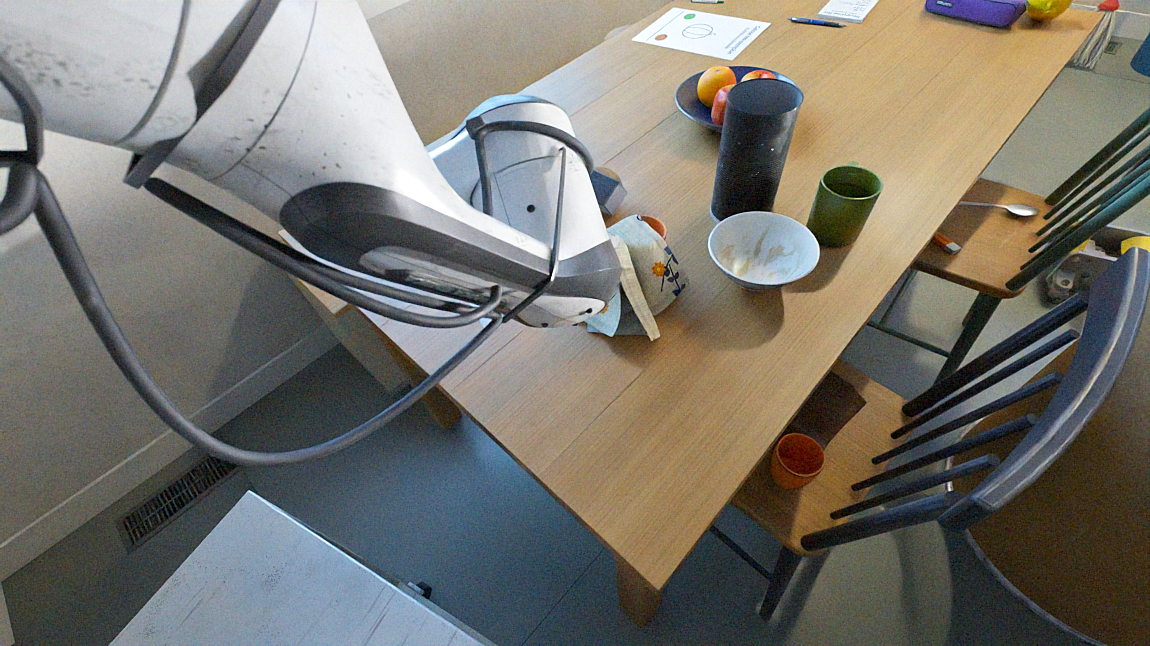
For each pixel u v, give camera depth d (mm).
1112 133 2024
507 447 628
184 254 1277
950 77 1038
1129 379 801
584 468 601
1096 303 594
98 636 1249
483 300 323
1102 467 851
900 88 1032
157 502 1450
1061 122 2100
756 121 678
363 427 284
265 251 218
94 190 1090
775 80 722
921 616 1103
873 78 1066
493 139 363
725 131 730
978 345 1498
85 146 1045
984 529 1132
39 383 1198
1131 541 845
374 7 1290
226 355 1494
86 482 1392
